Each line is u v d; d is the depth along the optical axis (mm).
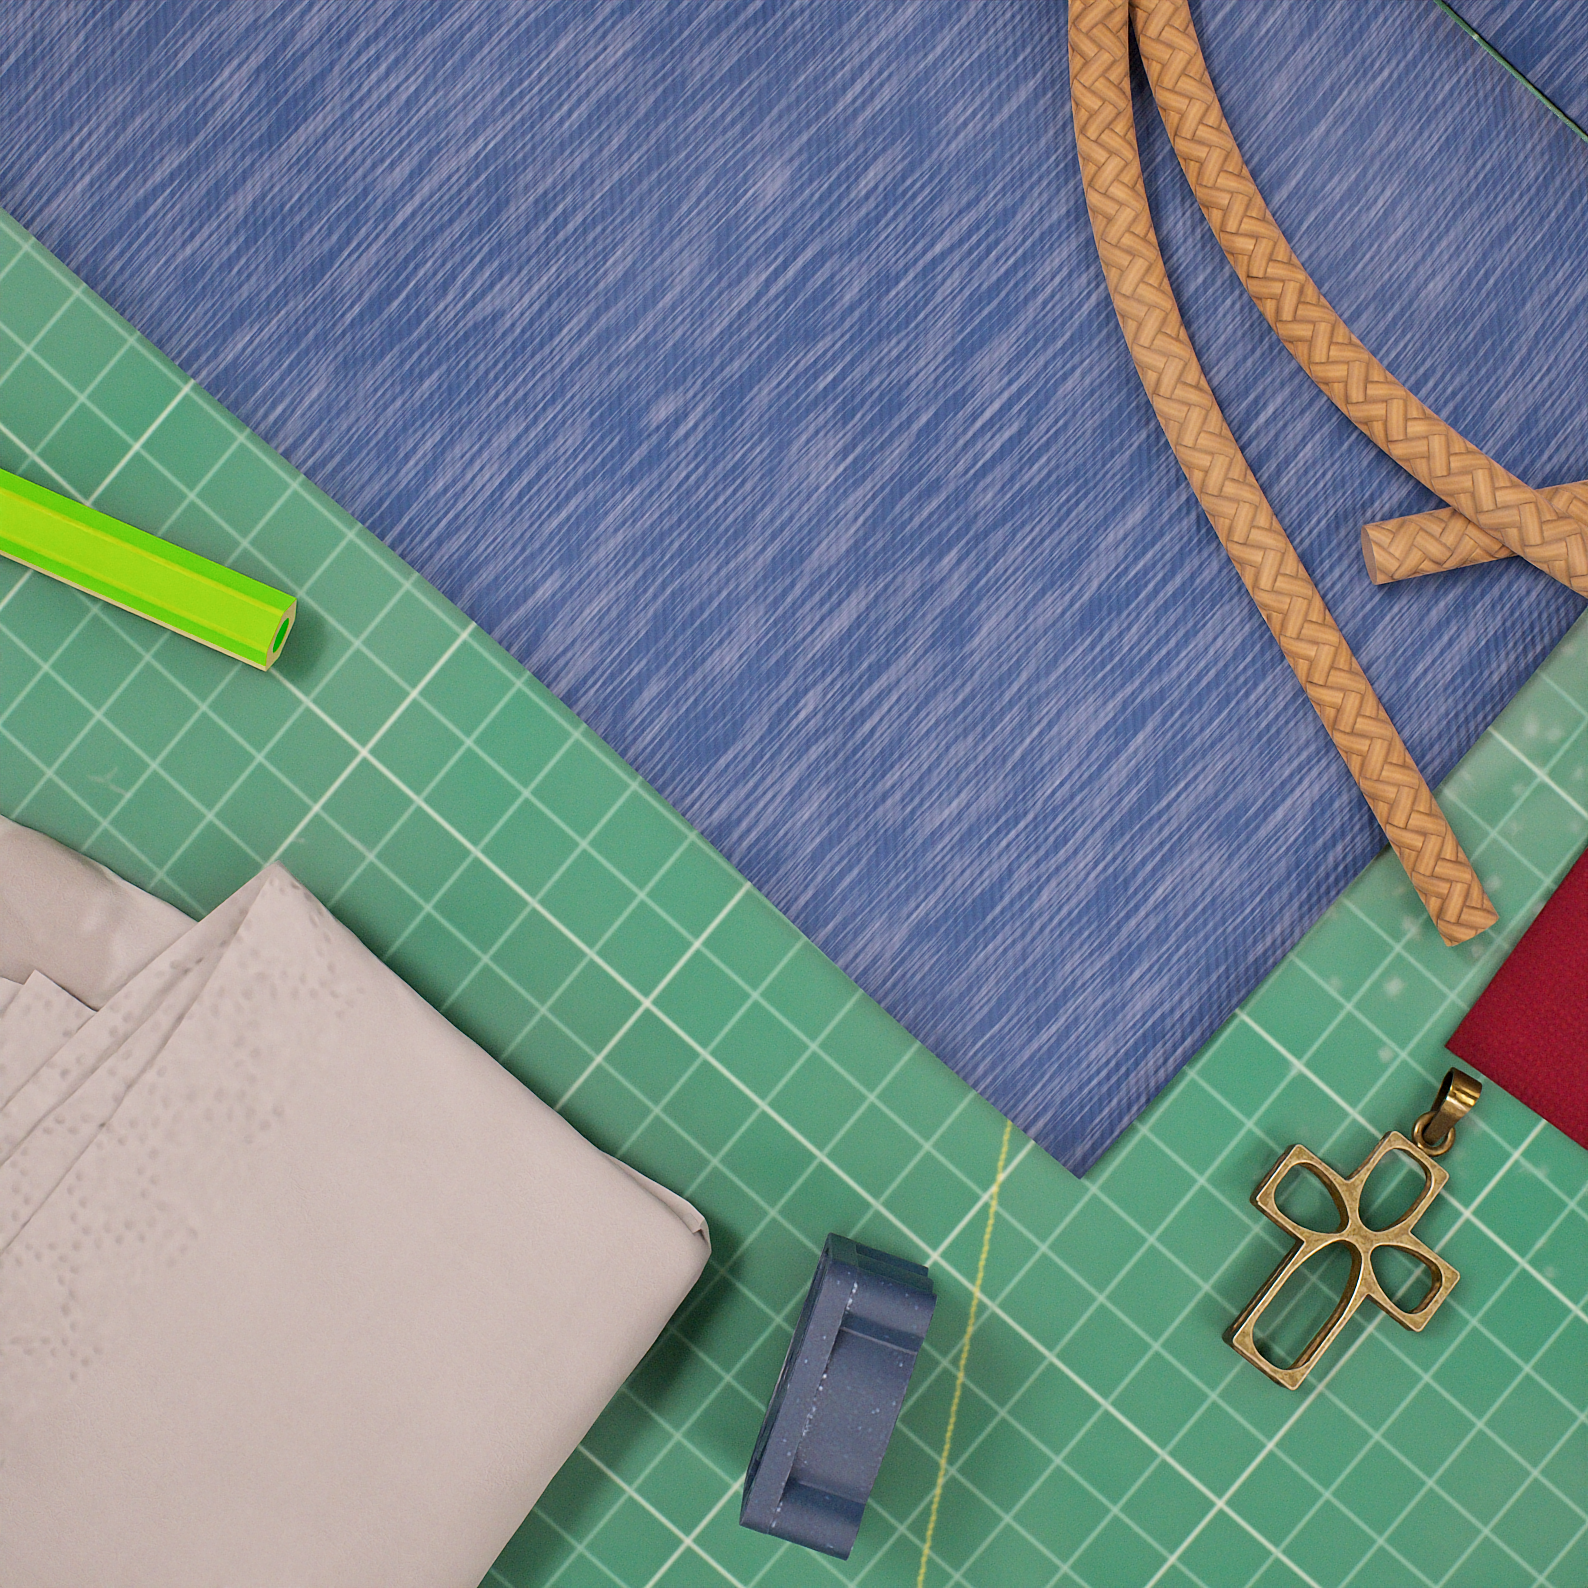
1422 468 386
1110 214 393
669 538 400
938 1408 398
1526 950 398
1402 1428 398
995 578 399
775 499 400
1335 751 399
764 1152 399
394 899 400
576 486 400
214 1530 373
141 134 401
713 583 399
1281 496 400
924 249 401
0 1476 374
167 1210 380
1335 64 402
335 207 401
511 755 401
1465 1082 393
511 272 401
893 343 401
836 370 400
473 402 400
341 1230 379
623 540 400
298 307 401
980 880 398
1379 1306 396
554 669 399
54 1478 375
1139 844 398
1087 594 399
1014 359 400
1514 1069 398
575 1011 399
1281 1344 398
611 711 399
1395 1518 397
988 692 399
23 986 386
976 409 400
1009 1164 399
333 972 382
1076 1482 397
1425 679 399
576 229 401
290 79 402
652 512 400
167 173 401
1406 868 393
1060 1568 397
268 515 402
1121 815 398
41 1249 380
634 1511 397
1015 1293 398
